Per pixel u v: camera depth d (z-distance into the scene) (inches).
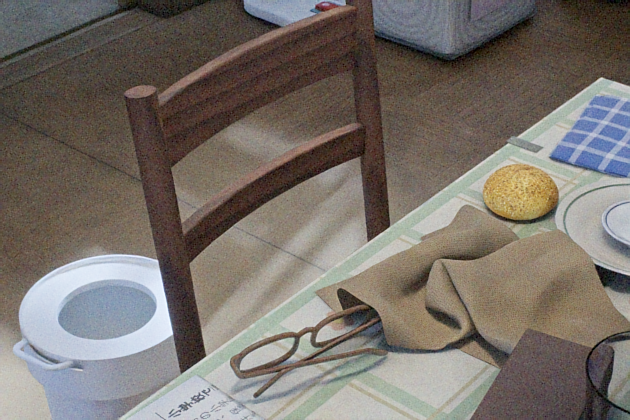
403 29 123.01
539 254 42.46
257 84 52.13
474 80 118.73
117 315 75.22
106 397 66.73
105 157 106.88
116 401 67.78
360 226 97.32
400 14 122.16
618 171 48.39
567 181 48.17
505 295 40.40
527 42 125.89
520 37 126.92
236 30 129.04
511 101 114.99
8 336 85.96
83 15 132.70
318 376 38.44
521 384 34.98
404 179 103.31
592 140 50.23
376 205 59.34
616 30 128.16
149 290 71.09
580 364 35.70
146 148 46.66
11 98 116.44
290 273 92.02
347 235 96.26
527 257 42.29
